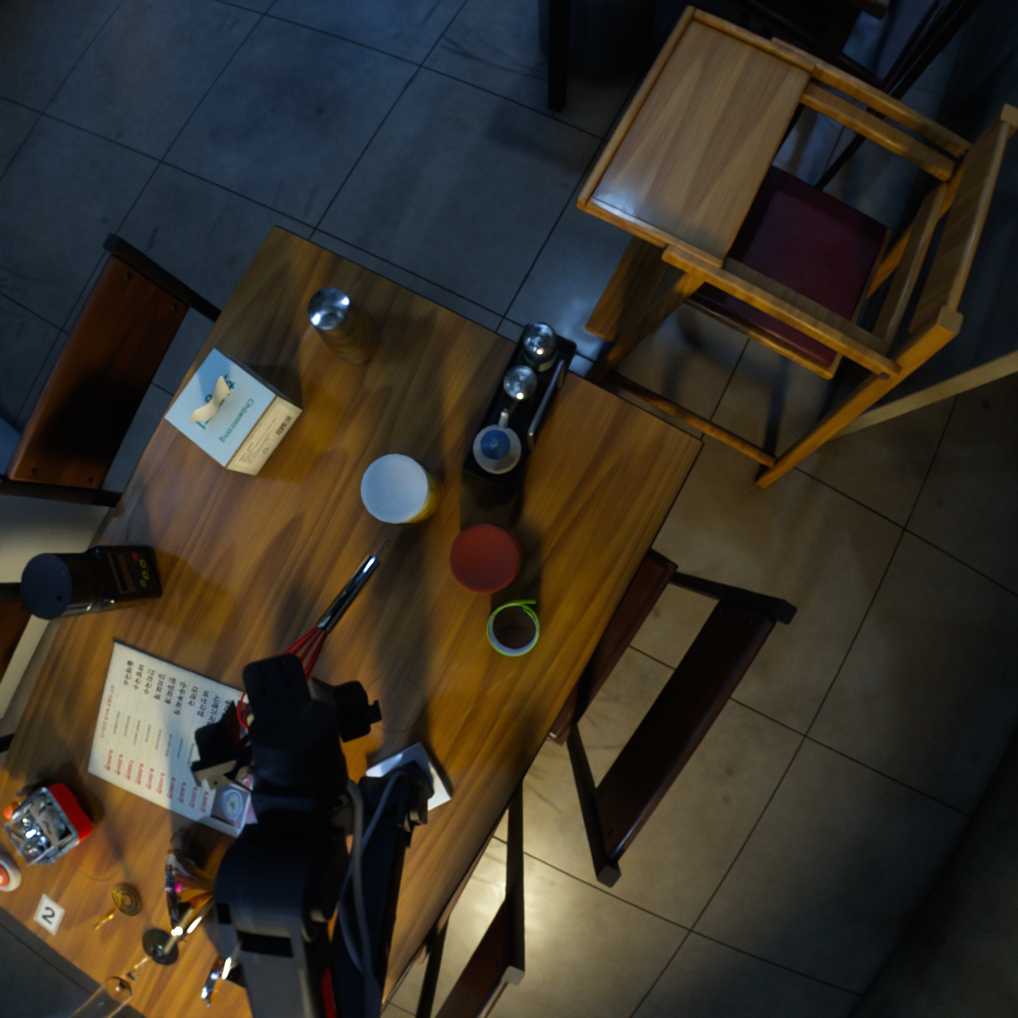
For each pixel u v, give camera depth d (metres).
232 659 0.787
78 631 0.803
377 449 0.800
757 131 0.793
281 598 0.791
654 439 0.782
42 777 0.773
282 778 0.365
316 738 0.383
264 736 0.384
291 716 0.406
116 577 0.716
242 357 0.822
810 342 0.945
